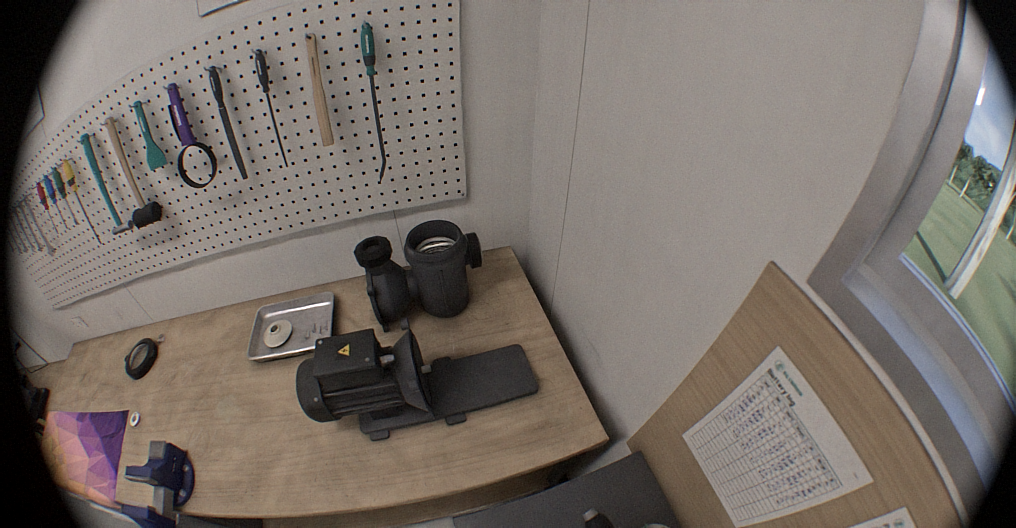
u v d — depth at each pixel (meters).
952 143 0.120
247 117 0.577
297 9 0.475
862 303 0.206
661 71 0.410
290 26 0.493
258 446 0.570
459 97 0.772
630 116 0.512
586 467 1.075
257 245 0.823
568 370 0.824
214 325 0.816
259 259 0.854
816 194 0.244
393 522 0.984
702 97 0.357
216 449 0.528
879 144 0.164
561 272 0.968
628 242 0.610
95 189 0.401
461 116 0.809
